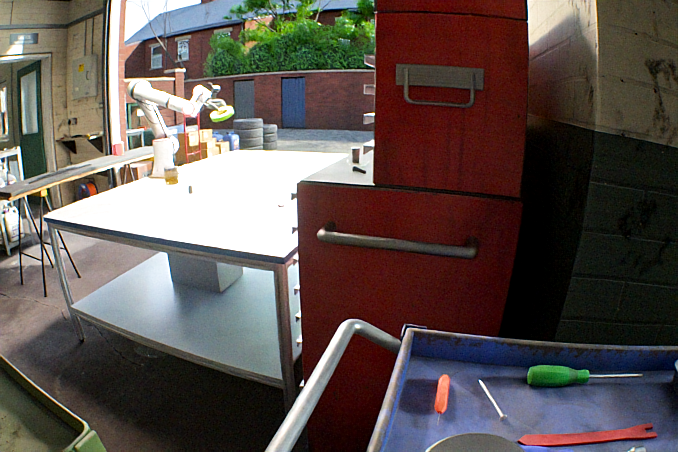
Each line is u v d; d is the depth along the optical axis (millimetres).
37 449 250
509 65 601
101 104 3707
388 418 359
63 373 1421
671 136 400
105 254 2797
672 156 408
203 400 1420
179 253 1226
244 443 1222
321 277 834
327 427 983
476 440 147
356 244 709
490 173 673
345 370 896
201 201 1650
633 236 465
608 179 457
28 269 2422
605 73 414
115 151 2910
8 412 281
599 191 467
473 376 467
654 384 382
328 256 814
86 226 1343
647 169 430
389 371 859
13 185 1974
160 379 1511
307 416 343
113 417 1239
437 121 675
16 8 2754
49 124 3766
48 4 3193
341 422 960
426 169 708
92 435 263
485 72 620
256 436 1261
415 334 508
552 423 365
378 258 781
